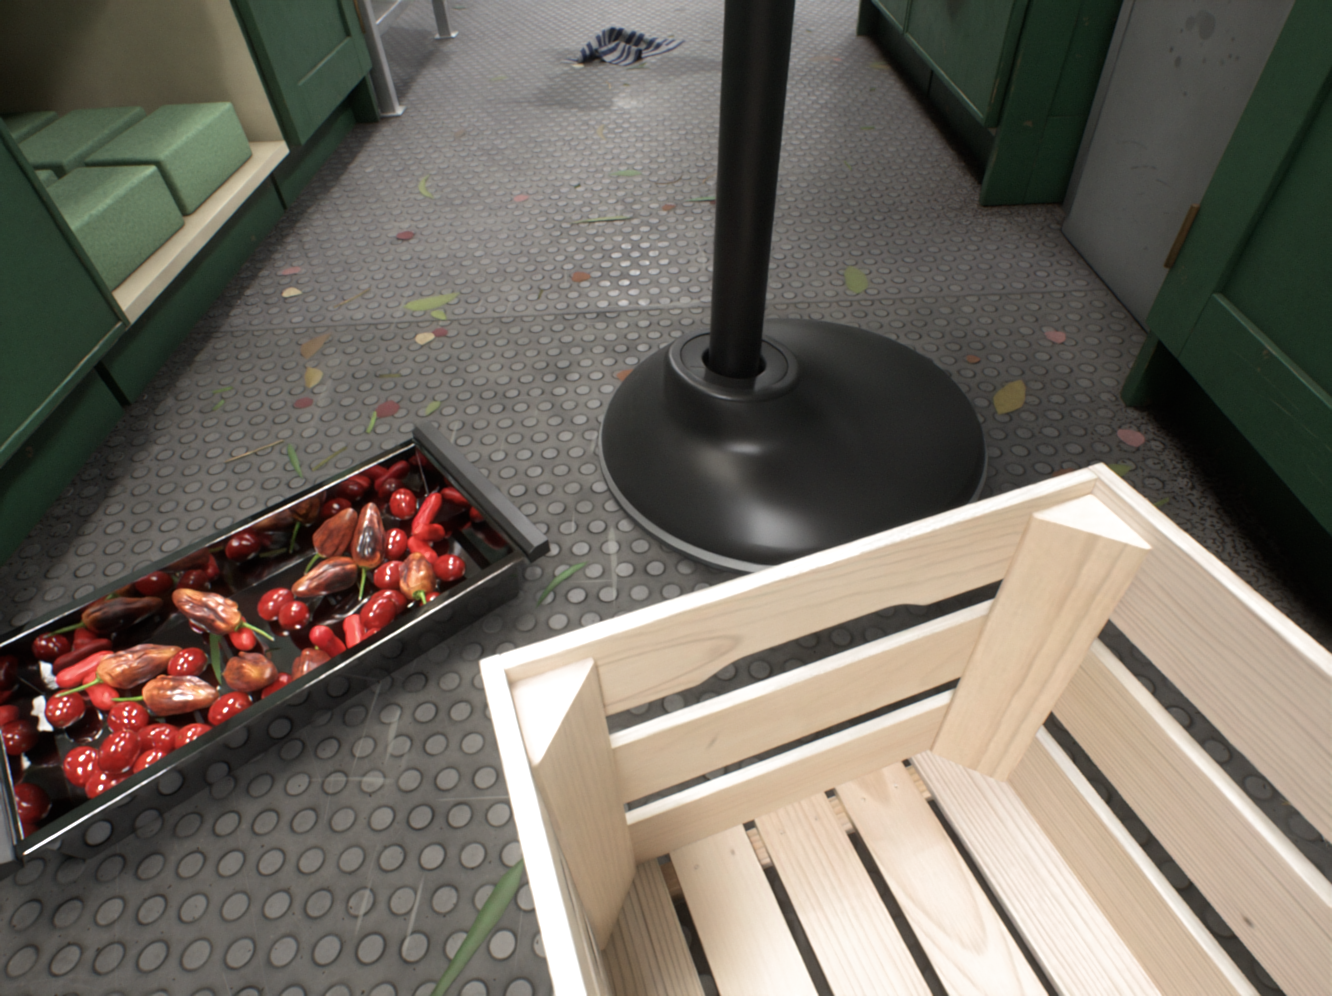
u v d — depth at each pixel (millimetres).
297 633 669
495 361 958
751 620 349
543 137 1519
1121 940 458
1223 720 343
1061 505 375
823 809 522
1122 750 411
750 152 573
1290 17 578
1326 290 565
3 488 747
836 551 345
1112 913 459
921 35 1403
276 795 565
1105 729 419
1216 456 774
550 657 314
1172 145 864
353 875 522
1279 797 533
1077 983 443
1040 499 367
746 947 464
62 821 494
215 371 972
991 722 492
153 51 1132
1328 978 330
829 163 1363
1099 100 1001
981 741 510
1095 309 986
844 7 2160
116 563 740
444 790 562
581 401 891
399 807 555
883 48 1857
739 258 634
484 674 307
